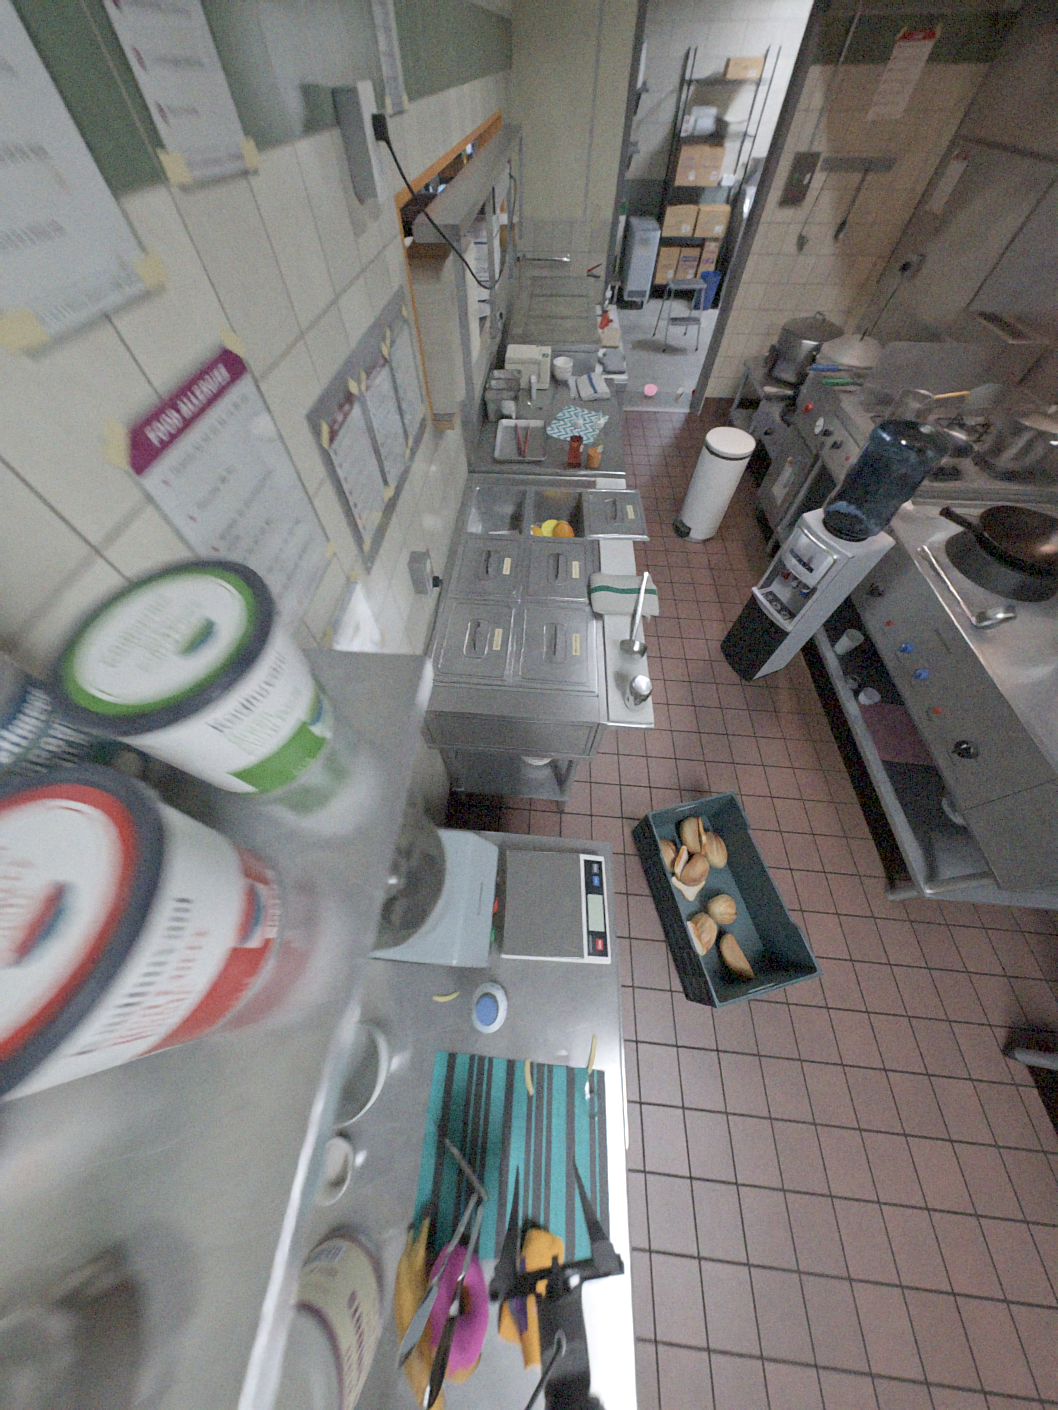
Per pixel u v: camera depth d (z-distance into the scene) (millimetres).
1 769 208
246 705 221
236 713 218
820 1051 1411
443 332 1053
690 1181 1251
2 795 169
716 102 4495
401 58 849
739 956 1472
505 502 1748
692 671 2272
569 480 1732
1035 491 1728
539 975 791
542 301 2509
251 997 227
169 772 299
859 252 2920
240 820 280
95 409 317
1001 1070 1381
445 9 1119
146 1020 164
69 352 298
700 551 2812
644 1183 1250
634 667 1197
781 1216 1212
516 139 1792
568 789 1608
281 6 493
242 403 465
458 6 1242
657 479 3284
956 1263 1163
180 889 169
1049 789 1119
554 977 789
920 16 2202
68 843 159
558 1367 383
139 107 337
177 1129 199
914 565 1565
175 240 375
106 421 323
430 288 983
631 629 1276
